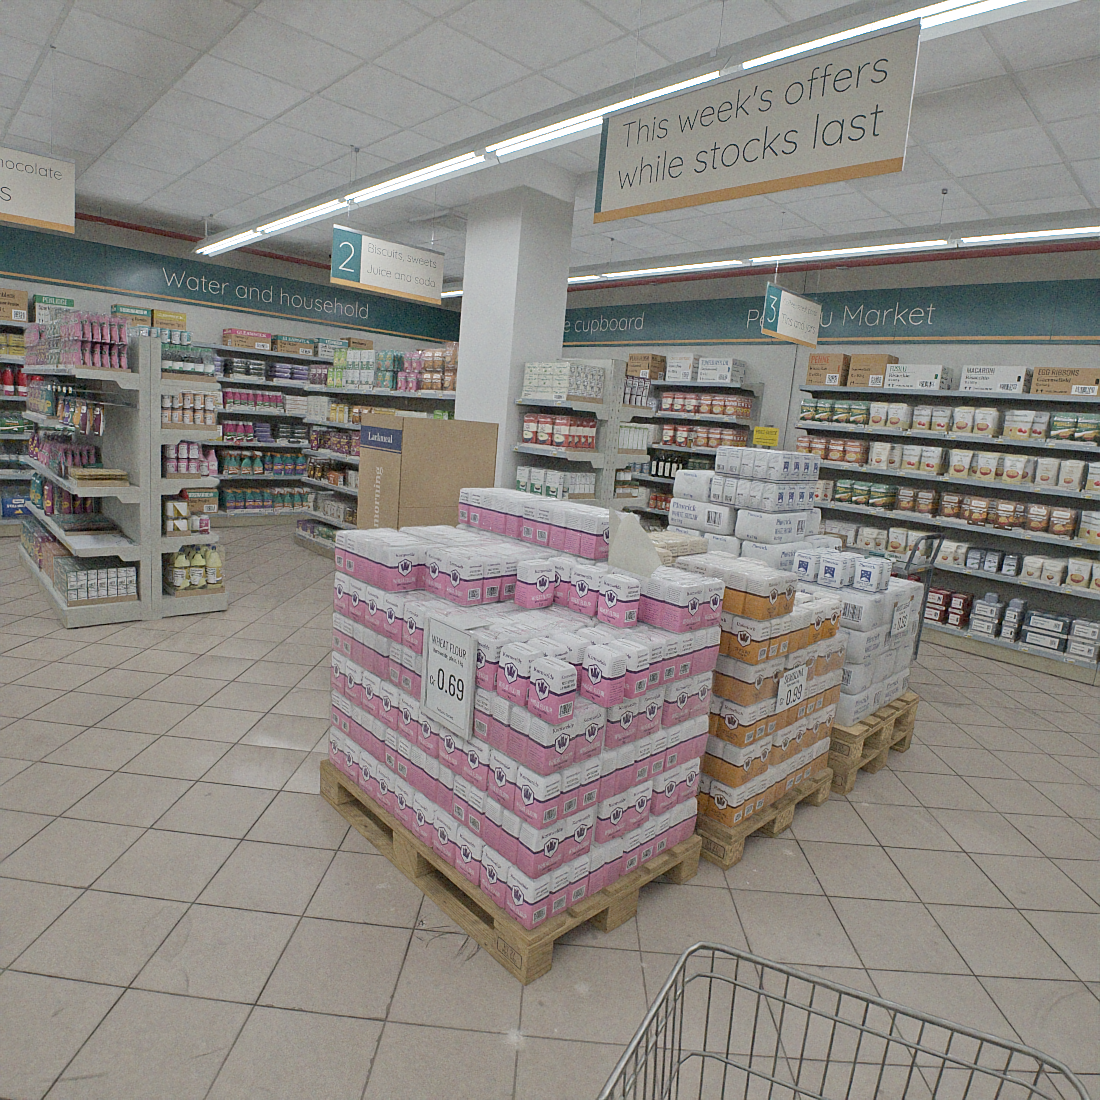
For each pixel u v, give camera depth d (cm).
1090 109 320.0
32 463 526.2
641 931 211.4
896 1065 169.3
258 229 578.2
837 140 208.0
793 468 331.3
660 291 794.2
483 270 489.5
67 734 296.9
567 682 175.6
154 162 523.9
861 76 201.5
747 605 236.5
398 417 337.4
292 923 201.6
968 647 540.5
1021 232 406.5
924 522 564.7
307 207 505.3
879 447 591.0
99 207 668.7
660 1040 172.5
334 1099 149.6
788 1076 164.4
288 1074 154.3
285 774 283.2
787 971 78.9
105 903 201.0
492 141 355.2
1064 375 493.0
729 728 243.0
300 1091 150.6
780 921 220.3
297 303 847.8
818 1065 168.0
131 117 435.6
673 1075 79.8
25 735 292.1
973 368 536.4
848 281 641.0
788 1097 158.8
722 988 191.0
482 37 313.8
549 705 175.9
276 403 816.6
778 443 701.8
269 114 419.2
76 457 499.7
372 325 920.8
